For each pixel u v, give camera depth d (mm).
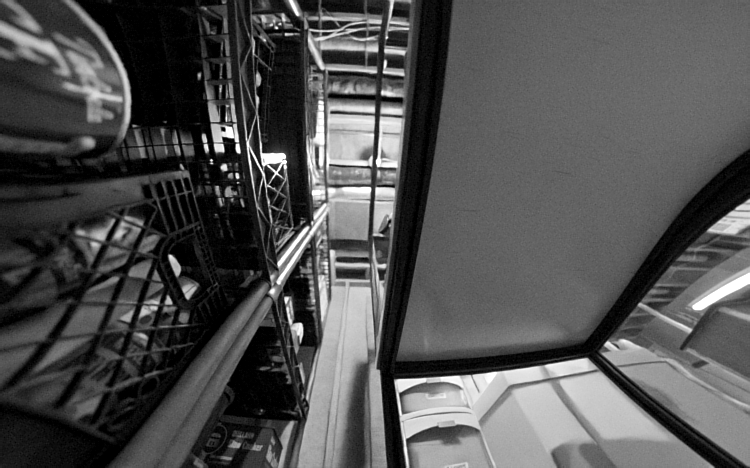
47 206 126
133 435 180
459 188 333
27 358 132
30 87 104
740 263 2321
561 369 615
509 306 461
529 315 481
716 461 339
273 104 717
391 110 1553
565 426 457
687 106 273
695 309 2585
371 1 1251
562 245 391
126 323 215
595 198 346
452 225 362
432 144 269
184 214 272
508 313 472
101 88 130
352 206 1875
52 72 108
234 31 266
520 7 220
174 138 371
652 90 261
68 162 374
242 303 385
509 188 335
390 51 1380
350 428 977
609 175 326
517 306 463
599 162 315
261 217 432
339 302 1963
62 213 134
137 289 218
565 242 388
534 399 534
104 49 129
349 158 1911
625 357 637
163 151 380
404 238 329
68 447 142
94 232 164
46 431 132
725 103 274
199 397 252
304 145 736
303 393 775
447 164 315
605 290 463
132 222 190
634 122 283
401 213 338
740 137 299
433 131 261
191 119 365
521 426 508
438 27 214
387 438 361
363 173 1713
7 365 126
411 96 273
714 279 2459
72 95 117
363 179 1743
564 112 280
